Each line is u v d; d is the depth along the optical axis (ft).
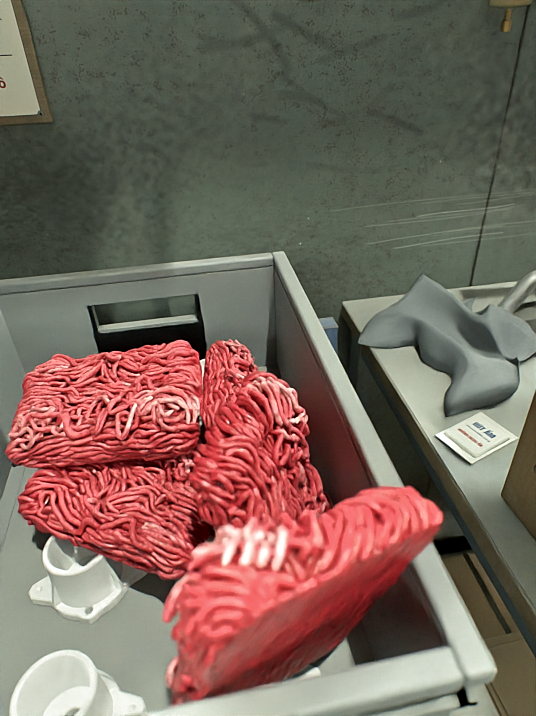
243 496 0.984
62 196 2.122
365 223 2.440
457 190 2.432
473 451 1.708
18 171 2.039
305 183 2.279
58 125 1.975
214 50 1.931
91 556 1.359
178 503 1.221
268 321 1.978
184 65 1.941
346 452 1.162
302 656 0.884
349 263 2.544
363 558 0.636
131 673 1.144
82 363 1.467
